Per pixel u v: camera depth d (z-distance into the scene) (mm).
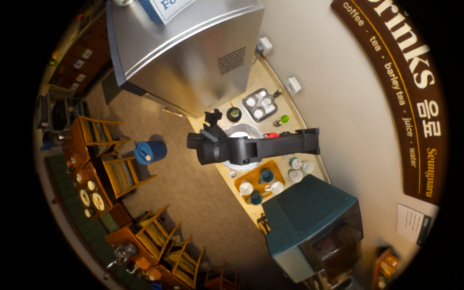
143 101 1621
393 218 296
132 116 1620
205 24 187
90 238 881
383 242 363
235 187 796
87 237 849
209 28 193
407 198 225
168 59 213
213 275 1780
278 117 808
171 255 1274
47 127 727
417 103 138
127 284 873
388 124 251
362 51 221
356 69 273
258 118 802
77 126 883
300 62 487
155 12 145
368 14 136
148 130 1643
